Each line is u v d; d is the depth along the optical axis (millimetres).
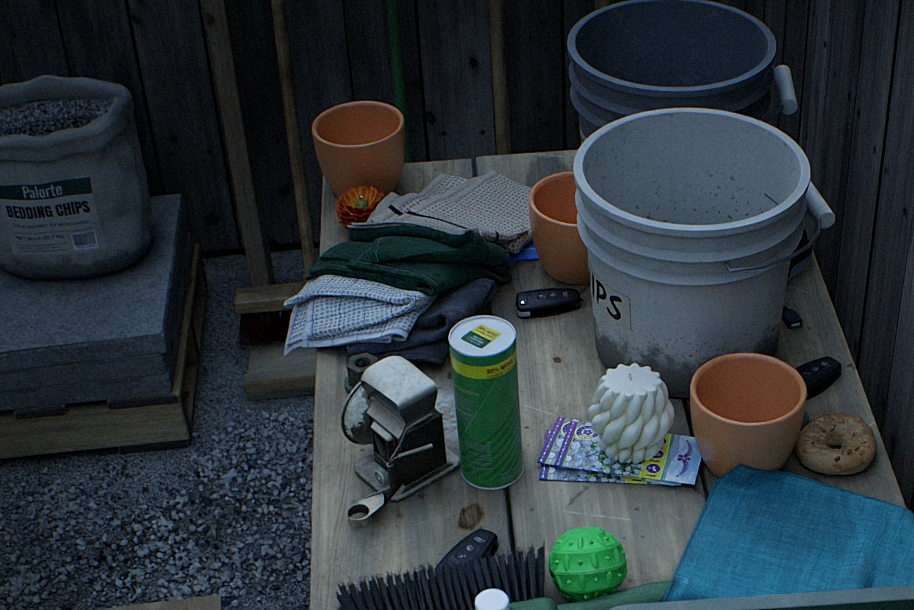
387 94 3057
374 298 1809
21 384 2751
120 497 2805
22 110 2748
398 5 2738
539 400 1775
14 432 2809
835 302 2176
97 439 2855
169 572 2689
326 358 1819
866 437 1708
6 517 2770
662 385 1659
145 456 2887
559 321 1876
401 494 1655
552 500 1665
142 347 2751
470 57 3027
